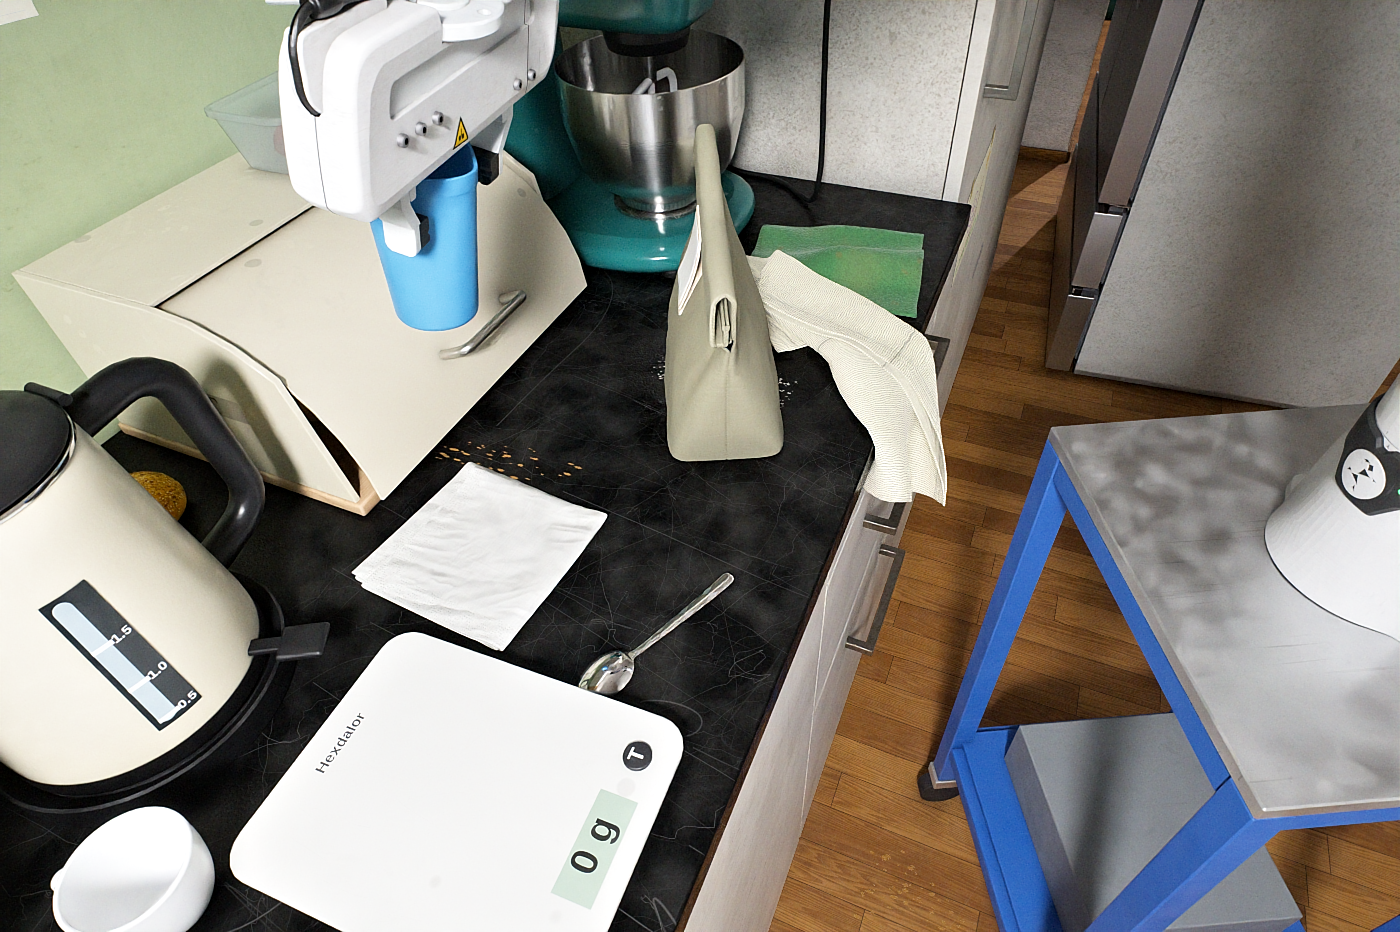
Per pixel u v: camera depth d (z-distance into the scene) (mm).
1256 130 1627
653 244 883
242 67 766
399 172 366
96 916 424
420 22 345
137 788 485
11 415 416
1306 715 580
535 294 780
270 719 531
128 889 445
